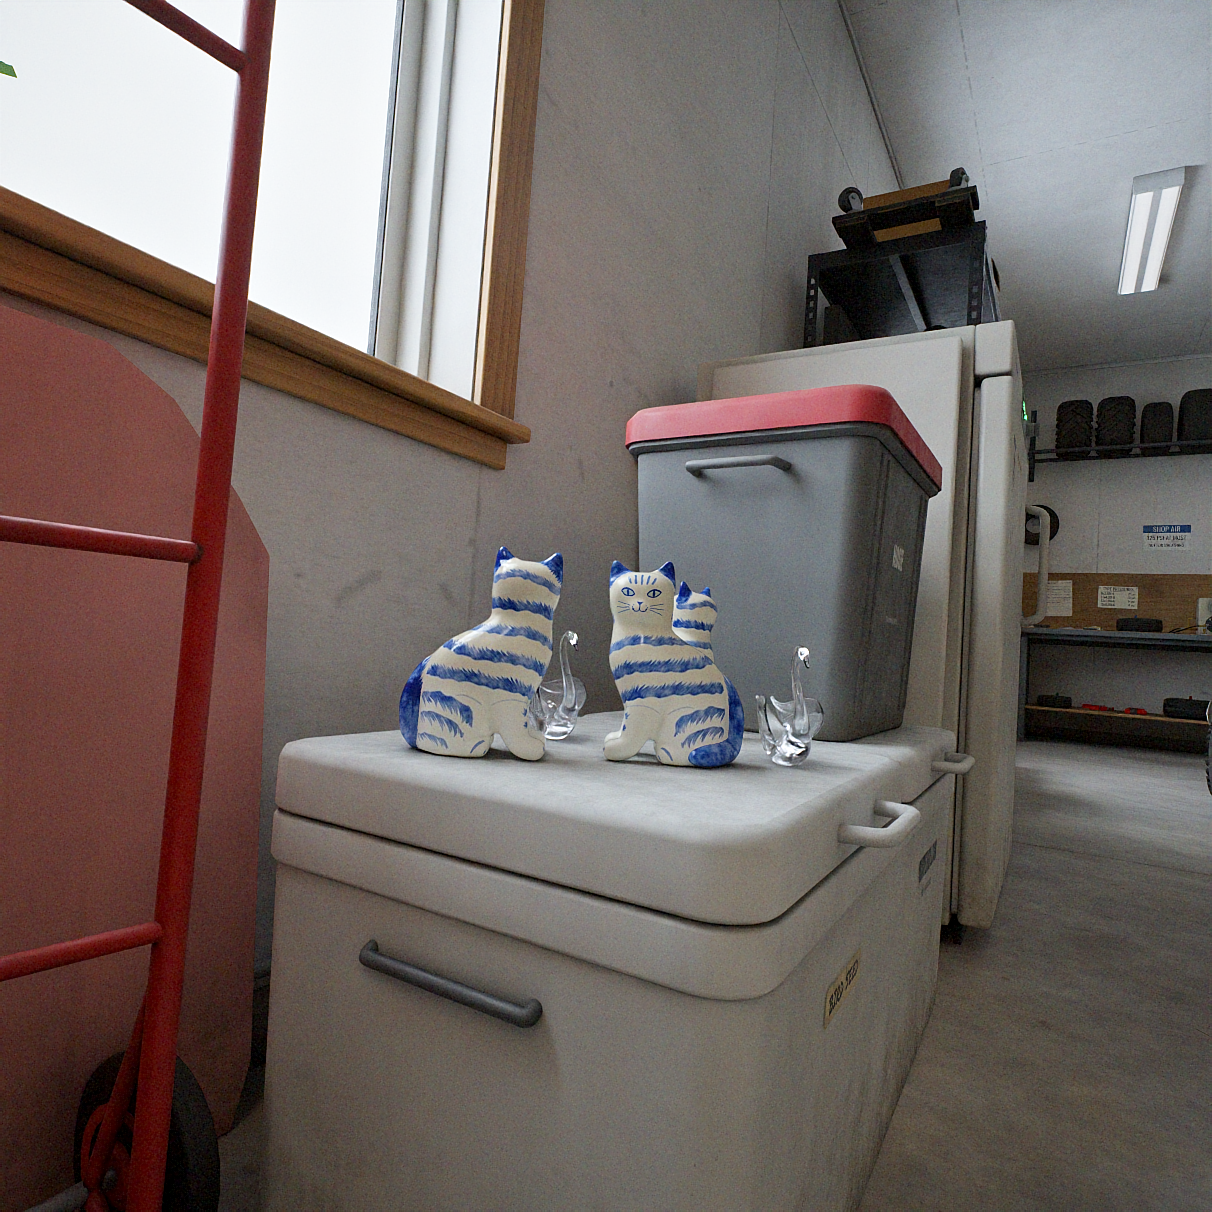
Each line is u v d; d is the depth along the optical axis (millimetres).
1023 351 6085
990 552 1435
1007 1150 847
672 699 665
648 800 509
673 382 1819
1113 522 6094
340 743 662
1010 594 1561
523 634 646
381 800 575
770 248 2363
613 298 1569
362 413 1003
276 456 914
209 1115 601
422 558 1127
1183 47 3060
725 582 1003
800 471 952
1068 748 5417
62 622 678
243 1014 808
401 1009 558
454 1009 533
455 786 543
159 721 747
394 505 1077
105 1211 578
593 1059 475
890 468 997
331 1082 590
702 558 1021
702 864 443
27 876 646
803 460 951
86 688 692
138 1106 546
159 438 760
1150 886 1964
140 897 724
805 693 943
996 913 1663
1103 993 1283
